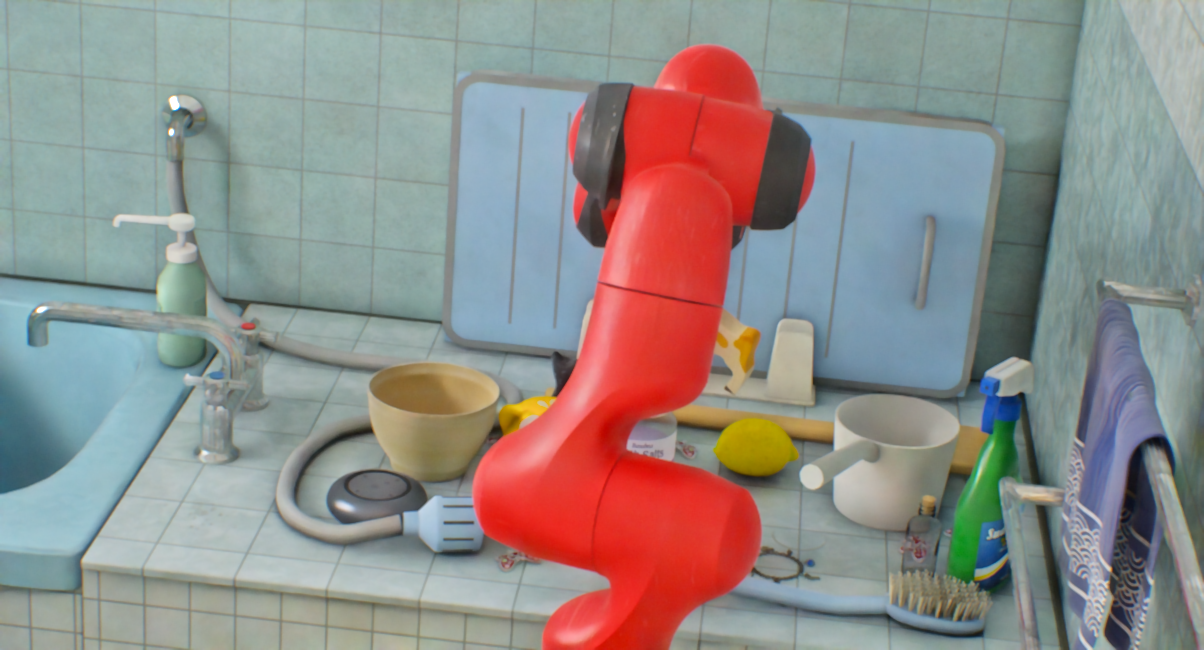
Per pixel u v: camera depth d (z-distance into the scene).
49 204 3.196
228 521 2.618
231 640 2.538
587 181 1.971
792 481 2.823
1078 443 1.981
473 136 2.998
